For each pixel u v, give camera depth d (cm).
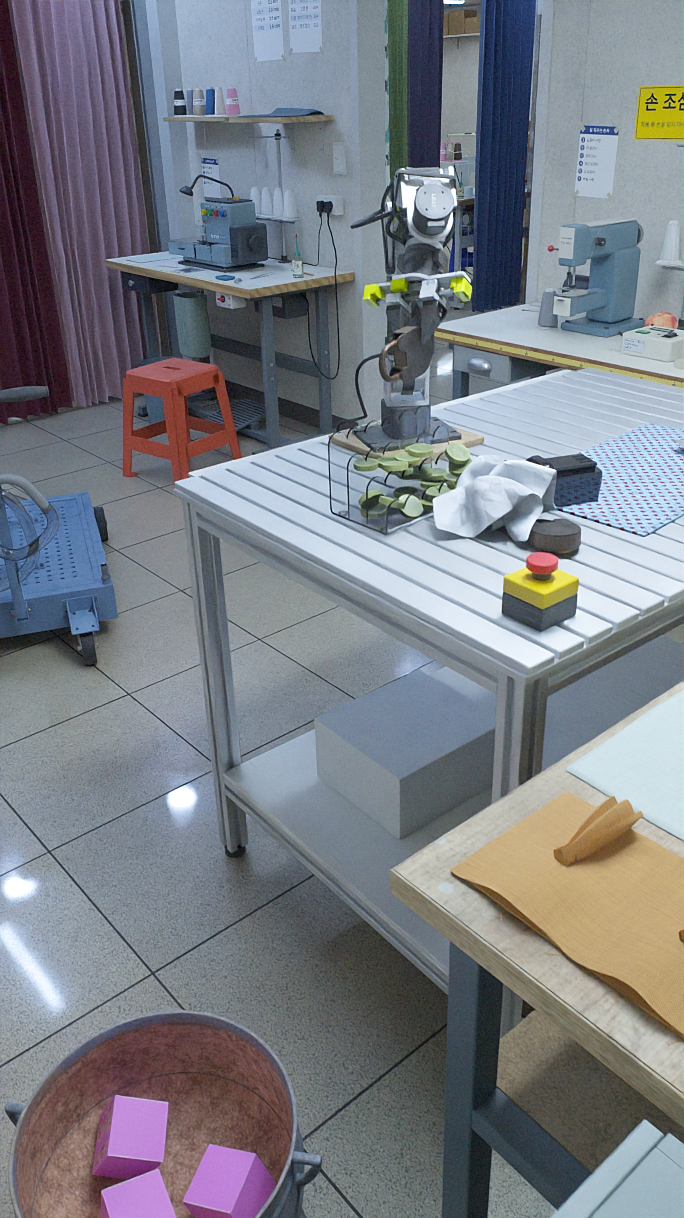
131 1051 139.4
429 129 600.6
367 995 175.5
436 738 181.3
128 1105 134.0
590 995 77.6
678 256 291.4
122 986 178.8
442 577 135.3
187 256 441.4
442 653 127.2
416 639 130.7
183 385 390.7
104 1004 175.3
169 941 188.0
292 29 400.1
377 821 181.3
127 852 210.5
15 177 451.0
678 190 295.9
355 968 180.9
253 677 272.2
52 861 208.6
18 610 274.0
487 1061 100.0
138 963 183.4
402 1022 170.2
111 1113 133.2
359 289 417.6
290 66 408.1
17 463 439.0
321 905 195.2
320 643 288.0
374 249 413.3
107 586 284.8
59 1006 175.2
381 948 185.0
